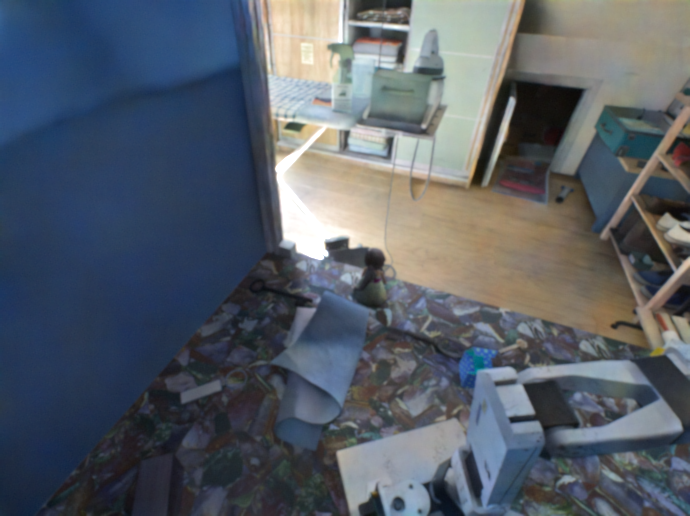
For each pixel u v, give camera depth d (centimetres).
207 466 41.9
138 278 42.9
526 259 199.8
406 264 192.1
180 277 50.2
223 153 52.4
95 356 39.8
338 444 44.5
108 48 32.6
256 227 67.4
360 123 120.2
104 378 41.8
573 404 50.0
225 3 45.2
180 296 51.2
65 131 30.9
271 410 47.6
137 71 36.0
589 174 256.4
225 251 59.4
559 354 56.6
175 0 38.1
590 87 251.6
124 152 36.9
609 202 211.7
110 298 39.8
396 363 54.1
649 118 234.6
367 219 225.9
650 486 42.1
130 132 37.0
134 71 35.7
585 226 229.6
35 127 28.7
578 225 230.2
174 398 48.3
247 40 49.0
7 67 26.0
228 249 60.1
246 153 58.0
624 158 206.9
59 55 29.0
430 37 111.4
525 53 253.4
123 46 33.9
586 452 21.1
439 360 54.8
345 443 44.6
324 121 118.6
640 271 174.5
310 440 44.6
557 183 277.6
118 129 35.6
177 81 41.1
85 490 39.5
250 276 68.1
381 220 225.6
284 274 69.0
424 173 268.6
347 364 51.1
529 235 218.9
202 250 53.4
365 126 115.0
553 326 61.2
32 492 36.6
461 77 222.6
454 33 210.0
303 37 245.2
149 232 42.7
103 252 37.5
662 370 22.5
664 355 23.2
